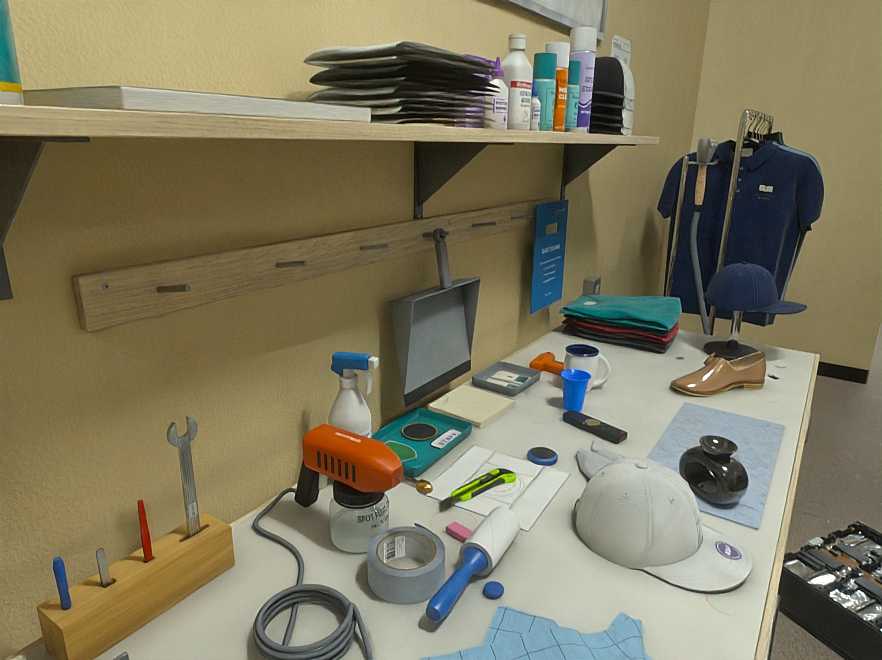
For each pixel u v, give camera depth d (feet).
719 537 3.099
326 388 3.812
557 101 4.568
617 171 7.791
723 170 7.980
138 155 2.548
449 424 4.306
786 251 7.885
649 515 2.888
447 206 4.601
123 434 2.716
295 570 2.867
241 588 2.746
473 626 2.560
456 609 2.651
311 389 3.698
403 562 2.937
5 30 1.618
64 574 2.283
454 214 4.591
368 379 3.397
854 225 12.576
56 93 1.867
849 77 12.046
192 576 2.691
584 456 3.825
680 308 6.258
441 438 4.121
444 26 4.167
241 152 2.972
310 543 3.059
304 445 3.050
